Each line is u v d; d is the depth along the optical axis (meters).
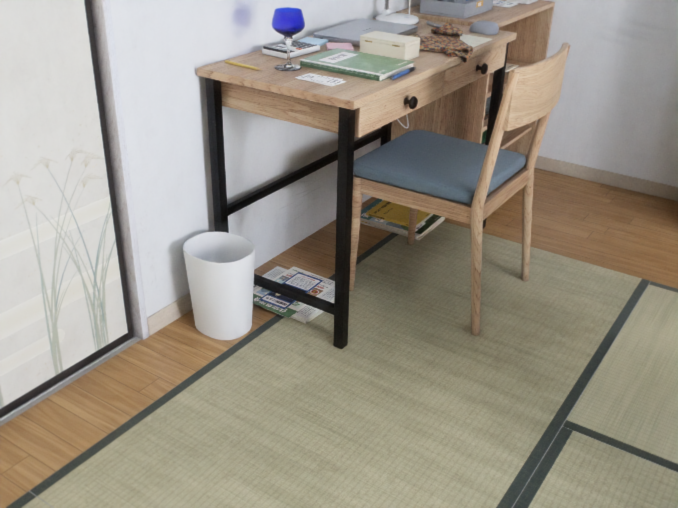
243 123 2.233
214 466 1.692
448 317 2.264
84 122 1.779
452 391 1.950
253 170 2.338
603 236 2.778
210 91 2.004
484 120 2.887
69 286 1.883
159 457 1.713
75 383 1.943
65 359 1.941
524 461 1.730
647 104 3.010
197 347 2.096
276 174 2.447
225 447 1.747
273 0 2.188
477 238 2.049
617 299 2.380
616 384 1.993
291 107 1.914
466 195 2.027
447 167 2.179
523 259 2.435
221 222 2.181
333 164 2.727
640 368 2.058
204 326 2.133
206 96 2.019
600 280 2.485
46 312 1.845
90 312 1.968
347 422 1.834
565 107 3.201
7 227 1.684
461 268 2.535
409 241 2.674
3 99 1.587
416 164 2.195
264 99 1.955
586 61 3.079
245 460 1.711
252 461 1.709
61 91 1.701
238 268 2.019
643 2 2.875
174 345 2.102
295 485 1.647
